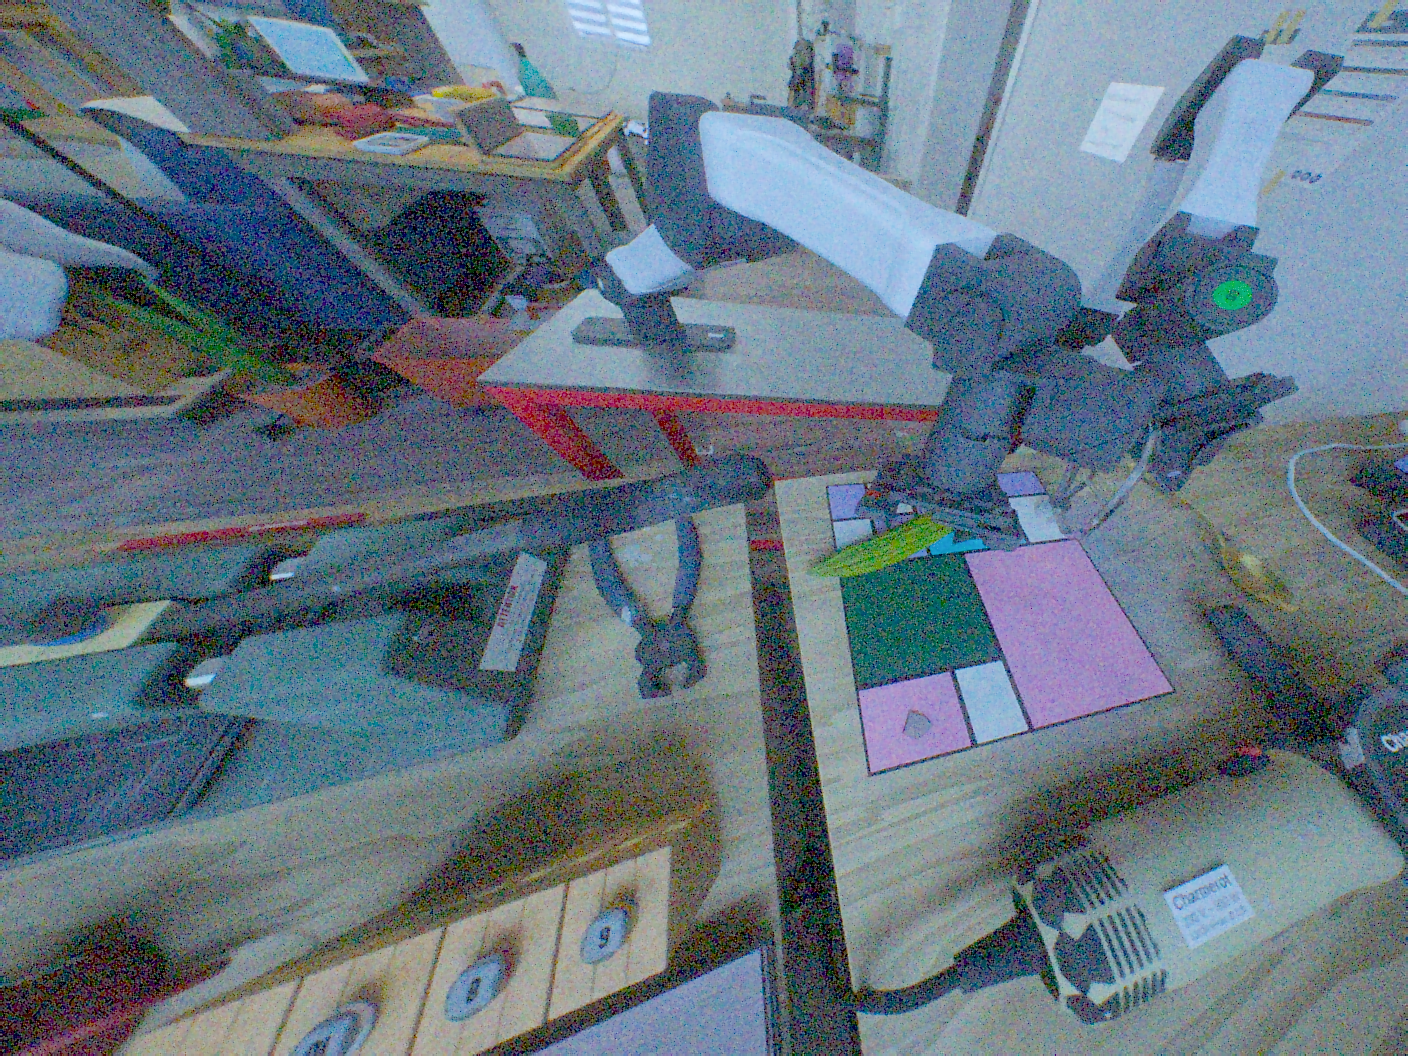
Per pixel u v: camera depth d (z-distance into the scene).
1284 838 0.210
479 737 0.273
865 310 2.465
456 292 1.921
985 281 0.176
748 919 0.251
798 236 0.241
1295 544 0.453
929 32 2.202
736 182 0.236
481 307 1.571
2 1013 0.173
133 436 1.138
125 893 0.224
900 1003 0.170
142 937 0.215
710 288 2.361
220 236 1.118
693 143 0.224
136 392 1.098
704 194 0.251
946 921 0.208
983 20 2.041
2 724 0.171
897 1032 0.182
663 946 0.176
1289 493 0.521
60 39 1.914
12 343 0.938
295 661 0.202
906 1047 0.180
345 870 0.241
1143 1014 0.196
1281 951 0.219
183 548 0.352
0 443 1.066
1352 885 0.206
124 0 0.730
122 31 0.756
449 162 1.004
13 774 0.224
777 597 1.058
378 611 0.318
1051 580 0.365
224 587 0.220
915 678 0.288
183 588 0.215
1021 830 0.239
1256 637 0.308
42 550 0.335
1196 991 0.204
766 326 0.643
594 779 0.286
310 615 0.300
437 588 0.282
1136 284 0.324
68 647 0.192
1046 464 0.488
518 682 0.300
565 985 0.165
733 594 0.397
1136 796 0.260
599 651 0.344
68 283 1.011
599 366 0.505
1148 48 1.126
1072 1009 0.169
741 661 0.355
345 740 0.262
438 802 0.267
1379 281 0.790
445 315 1.775
